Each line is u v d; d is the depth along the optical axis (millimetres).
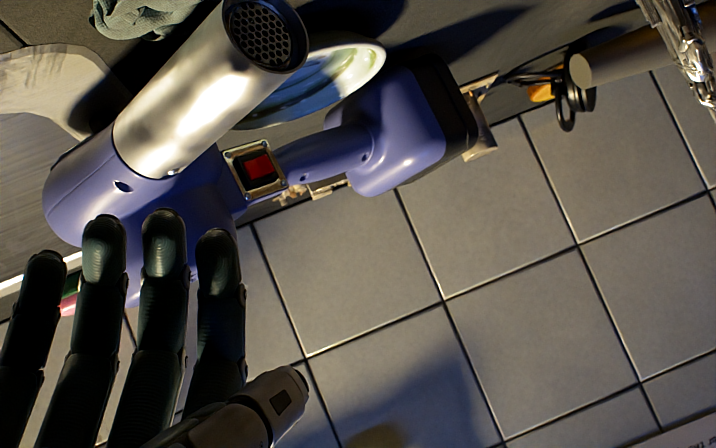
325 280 848
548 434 830
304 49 299
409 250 855
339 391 831
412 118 499
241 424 214
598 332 846
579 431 831
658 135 880
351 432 825
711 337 848
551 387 837
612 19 655
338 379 833
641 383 841
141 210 380
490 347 842
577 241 862
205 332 273
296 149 465
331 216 858
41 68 343
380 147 509
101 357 268
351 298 846
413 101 500
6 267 687
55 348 831
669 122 882
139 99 328
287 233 854
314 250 852
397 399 831
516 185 868
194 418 213
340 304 844
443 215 861
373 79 509
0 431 237
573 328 846
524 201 865
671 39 441
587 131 878
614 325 850
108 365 269
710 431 830
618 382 839
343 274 849
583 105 699
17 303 258
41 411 821
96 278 267
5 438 236
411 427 827
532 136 876
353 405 829
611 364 842
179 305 278
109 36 311
